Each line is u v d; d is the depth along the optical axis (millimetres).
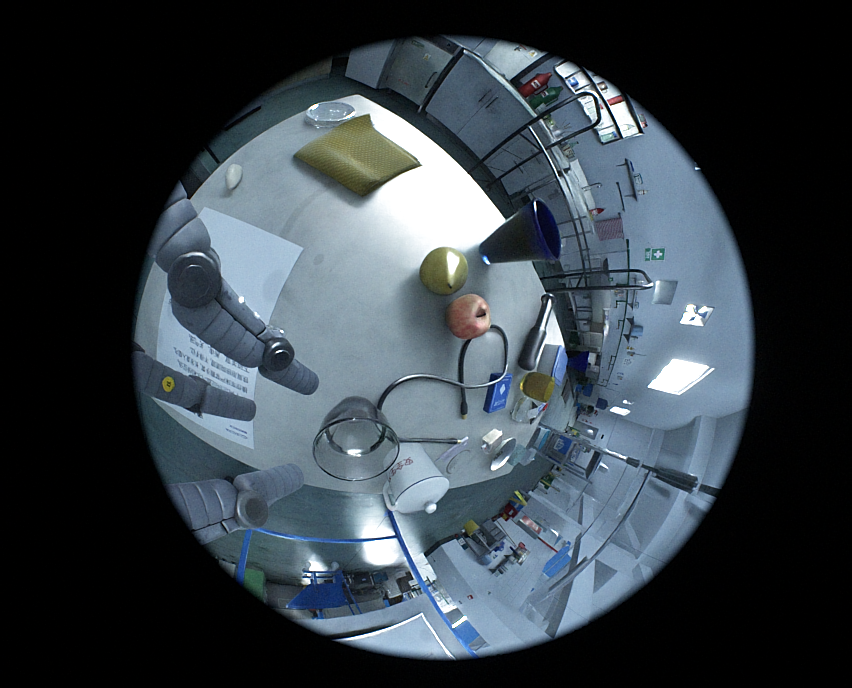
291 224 100
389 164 131
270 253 95
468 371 282
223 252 54
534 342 346
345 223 137
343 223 136
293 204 93
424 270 179
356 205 137
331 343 157
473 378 292
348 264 152
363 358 181
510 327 335
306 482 140
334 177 102
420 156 156
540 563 1369
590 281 1782
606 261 1257
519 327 357
